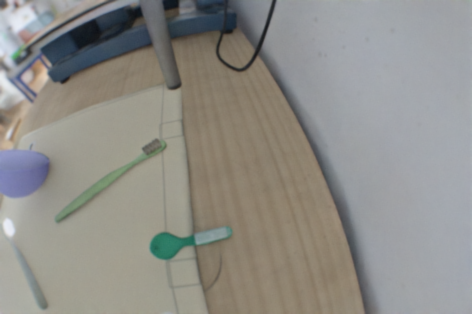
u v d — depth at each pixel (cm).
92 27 28.5
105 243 14.4
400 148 9.7
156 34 14.8
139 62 27.1
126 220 15.5
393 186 10.9
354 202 16.3
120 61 27.9
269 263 14.3
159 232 15.2
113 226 15.2
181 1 32.1
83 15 17.3
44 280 11.6
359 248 15.8
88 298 11.8
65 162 18.2
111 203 16.2
